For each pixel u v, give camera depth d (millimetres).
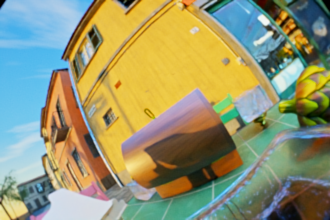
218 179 181
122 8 2498
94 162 4246
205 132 156
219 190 151
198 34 1889
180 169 178
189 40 1979
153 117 217
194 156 166
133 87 2630
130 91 2678
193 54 1995
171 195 222
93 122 3486
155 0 2104
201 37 1877
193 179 203
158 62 2302
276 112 220
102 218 105
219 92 1906
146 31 2320
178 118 177
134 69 2564
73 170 5284
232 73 1762
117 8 2611
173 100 2276
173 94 2261
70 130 4417
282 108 117
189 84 2109
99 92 3180
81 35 3532
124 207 157
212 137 154
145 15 2272
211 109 154
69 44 3622
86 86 3479
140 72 2506
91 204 125
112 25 2740
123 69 2700
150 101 2488
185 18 1924
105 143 3337
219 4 1577
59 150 6120
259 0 2333
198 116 162
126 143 226
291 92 1303
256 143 192
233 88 1793
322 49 319
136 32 2405
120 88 2801
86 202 126
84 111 3681
